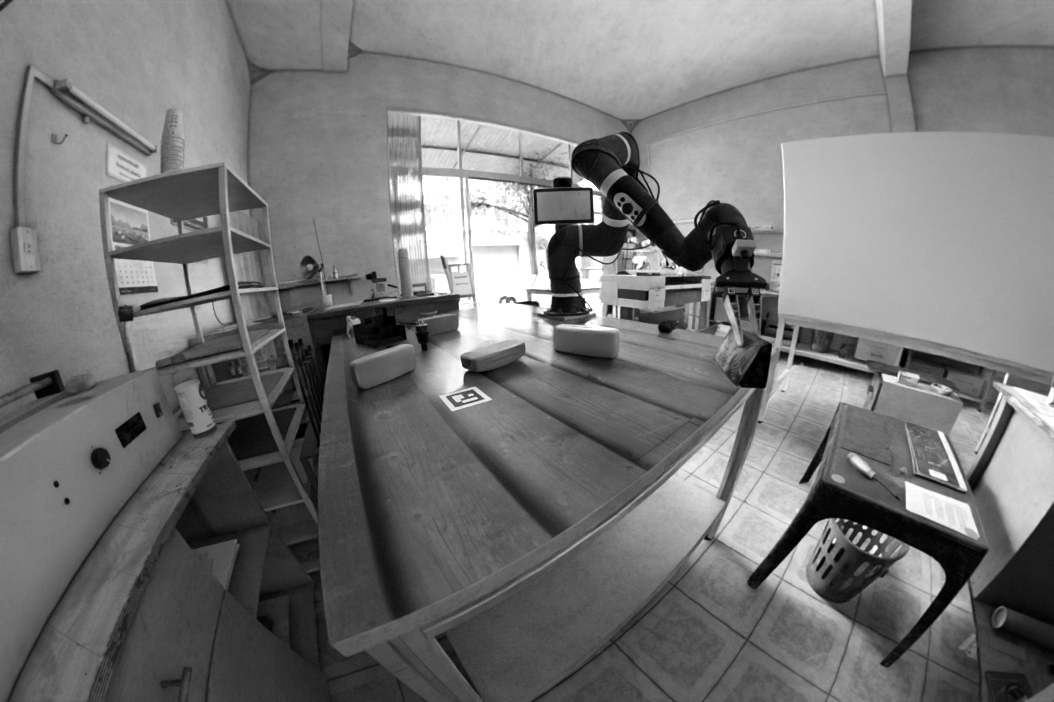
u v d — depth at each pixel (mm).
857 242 968
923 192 612
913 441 540
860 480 499
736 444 799
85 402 200
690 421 384
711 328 2161
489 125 3137
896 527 358
